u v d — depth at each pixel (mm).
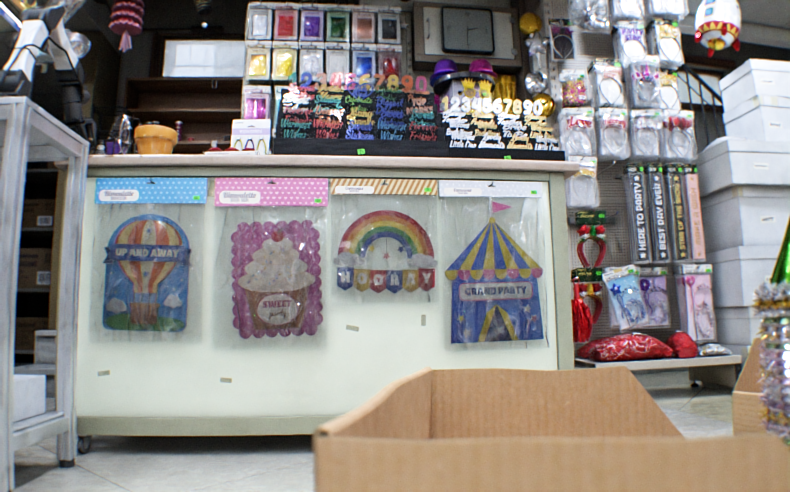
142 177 1650
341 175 1713
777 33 3808
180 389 1580
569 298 1755
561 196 1800
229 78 4020
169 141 1783
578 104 2750
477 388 1015
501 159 1778
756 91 2635
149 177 1614
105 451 1558
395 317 1693
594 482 399
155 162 1623
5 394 1081
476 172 1772
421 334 1696
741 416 1520
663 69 2751
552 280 1775
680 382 2902
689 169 2627
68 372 1388
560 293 1753
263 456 1559
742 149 2469
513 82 3367
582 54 2933
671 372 3407
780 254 904
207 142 3933
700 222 2594
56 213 3548
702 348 2419
